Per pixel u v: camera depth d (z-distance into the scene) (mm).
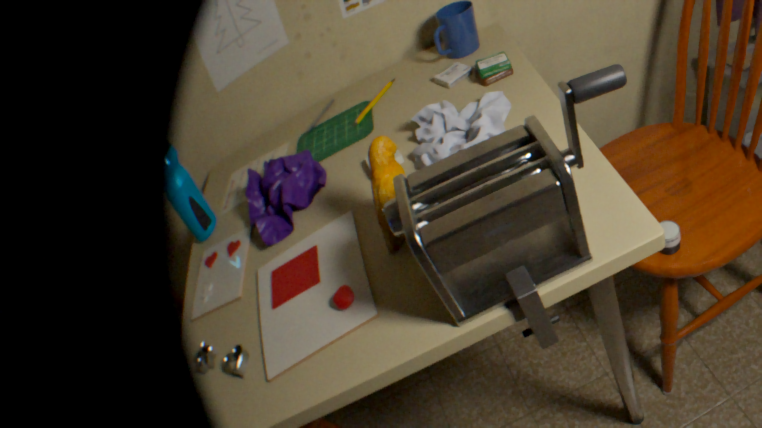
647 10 1182
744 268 1447
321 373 396
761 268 1448
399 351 433
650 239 556
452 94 753
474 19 817
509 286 488
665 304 980
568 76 1174
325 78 759
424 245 385
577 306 1336
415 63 836
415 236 378
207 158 613
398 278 497
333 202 574
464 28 799
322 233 525
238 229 522
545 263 511
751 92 1019
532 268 506
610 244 548
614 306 699
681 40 1083
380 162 473
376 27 779
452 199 425
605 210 582
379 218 497
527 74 790
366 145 662
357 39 764
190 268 451
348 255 504
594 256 536
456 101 738
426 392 1107
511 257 514
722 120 1427
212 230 504
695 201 1020
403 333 449
